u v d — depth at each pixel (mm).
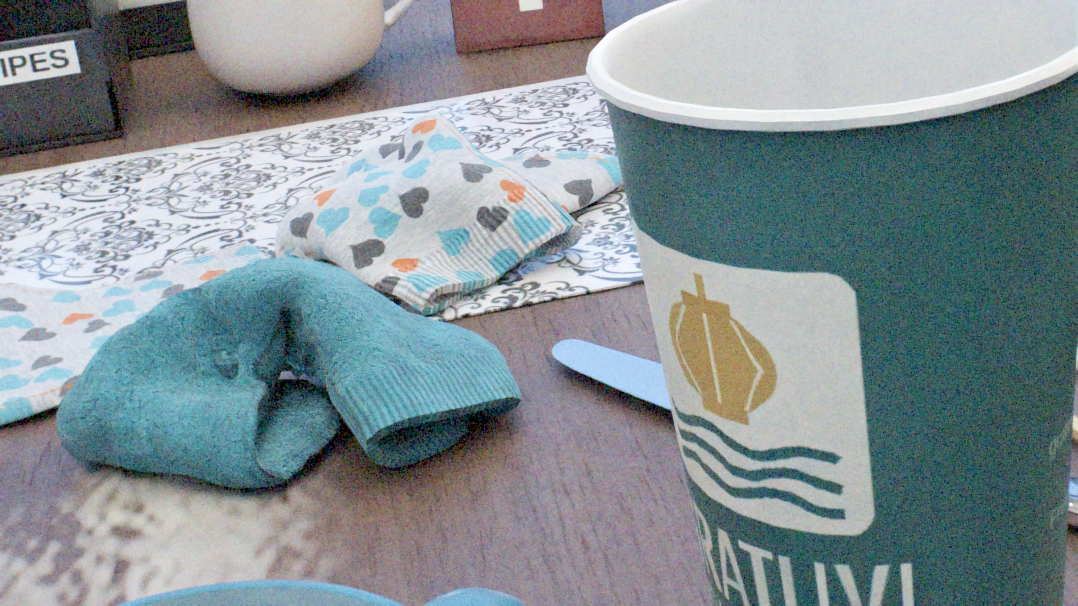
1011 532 307
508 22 934
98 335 606
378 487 499
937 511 299
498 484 493
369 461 515
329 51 865
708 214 287
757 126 272
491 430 525
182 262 664
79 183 792
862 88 356
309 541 475
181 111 891
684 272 297
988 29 340
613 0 1010
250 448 496
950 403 291
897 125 270
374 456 496
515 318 601
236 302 522
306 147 805
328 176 762
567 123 796
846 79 356
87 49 843
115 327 612
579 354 556
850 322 284
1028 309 293
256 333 526
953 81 348
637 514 470
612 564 448
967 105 269
